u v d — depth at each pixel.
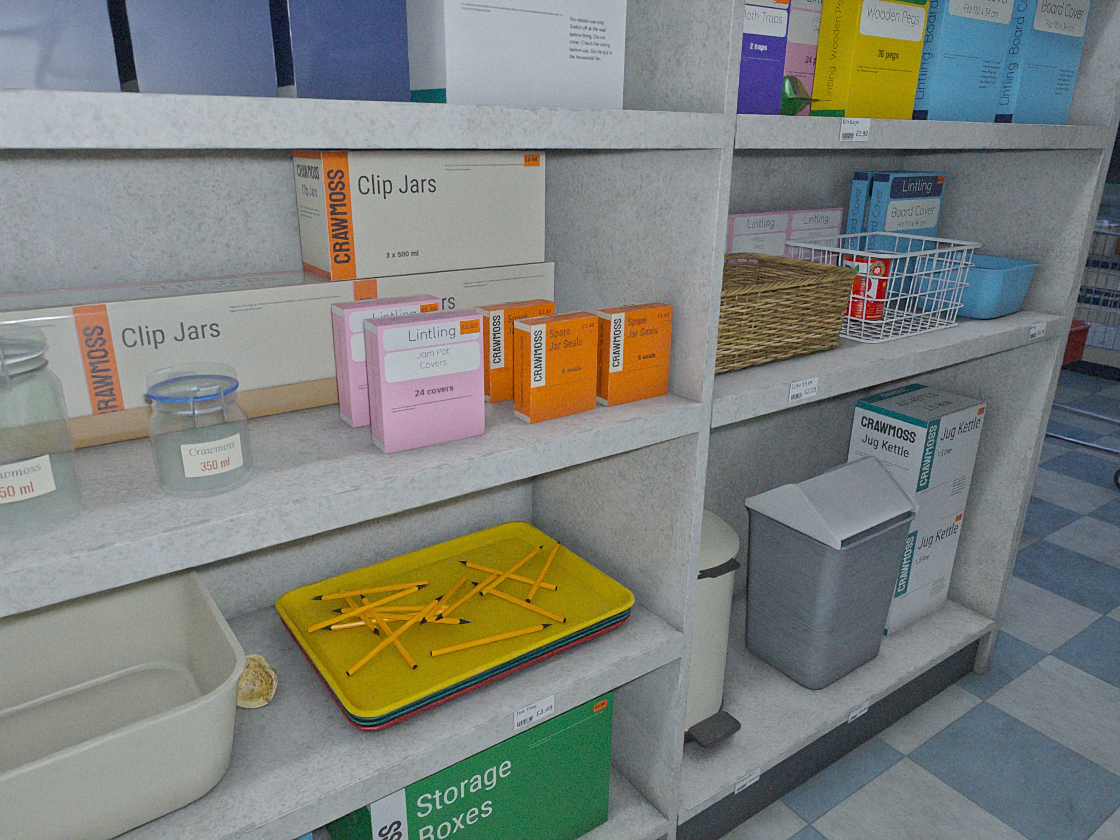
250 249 1.034
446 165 1.002
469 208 1.037
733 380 1.120
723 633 1.391
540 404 0.941
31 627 0.968
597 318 0.957
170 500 0.737
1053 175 1.528
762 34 0.973
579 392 0.973
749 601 1.637
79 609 0.996
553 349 0.930
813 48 1.200
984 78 1.257
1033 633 2.003
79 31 0.596
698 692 1.390
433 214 1.011
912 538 1.669
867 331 1.392
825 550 1.441
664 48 0.963
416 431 0.860
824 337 1.256
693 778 1.342
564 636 1.074
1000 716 1.713
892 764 1.578
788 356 1.219
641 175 1.038
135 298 0.854
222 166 0.987
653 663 1.117
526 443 0.883
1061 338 1.577
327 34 0.696
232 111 0.614
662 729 1.228
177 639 1.047
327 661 1.022
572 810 1.198
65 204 0.906
